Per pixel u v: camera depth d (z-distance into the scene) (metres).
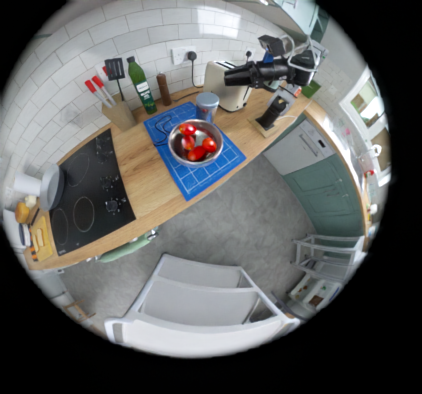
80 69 0.207
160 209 0.300
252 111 0.496
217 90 0.439
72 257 0.184
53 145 0.309
